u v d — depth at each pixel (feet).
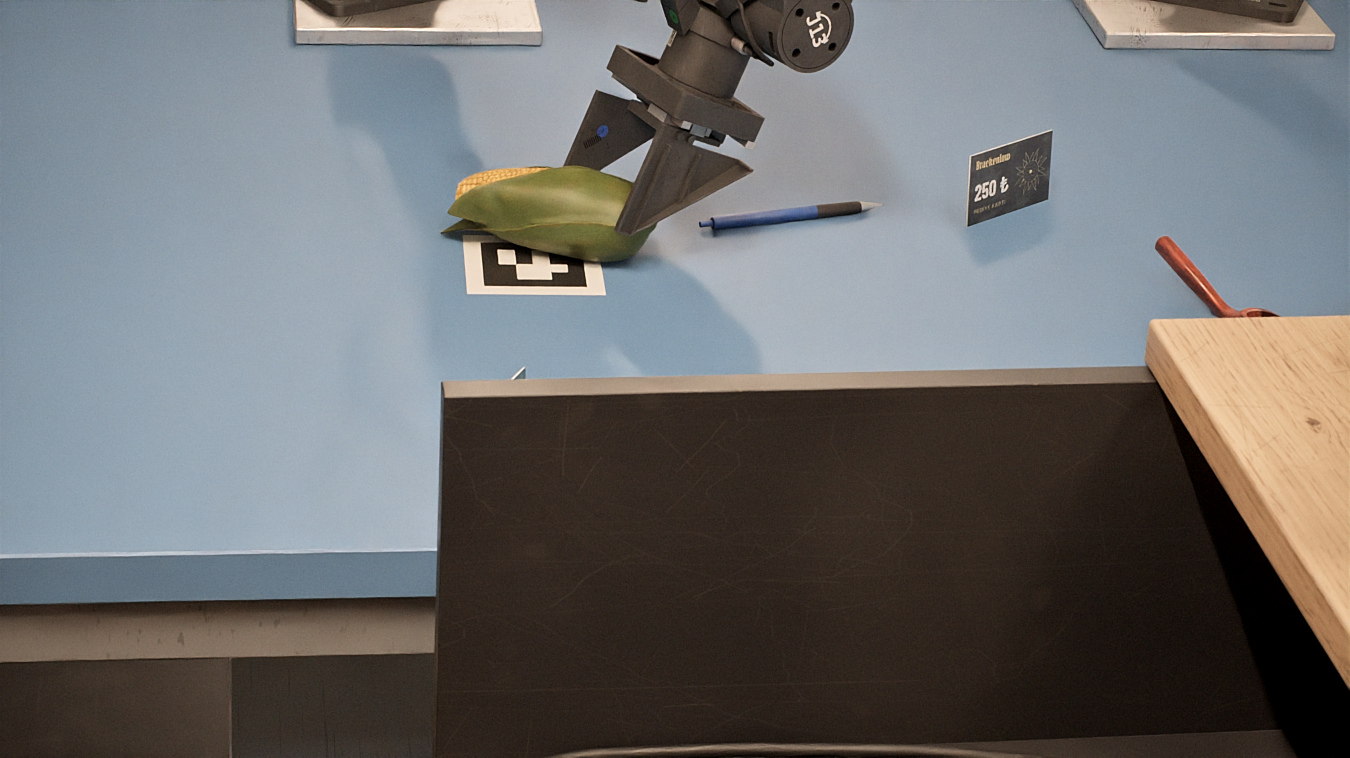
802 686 5.337
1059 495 5.236
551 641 5.217
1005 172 7.336
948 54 8.297
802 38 6.684
